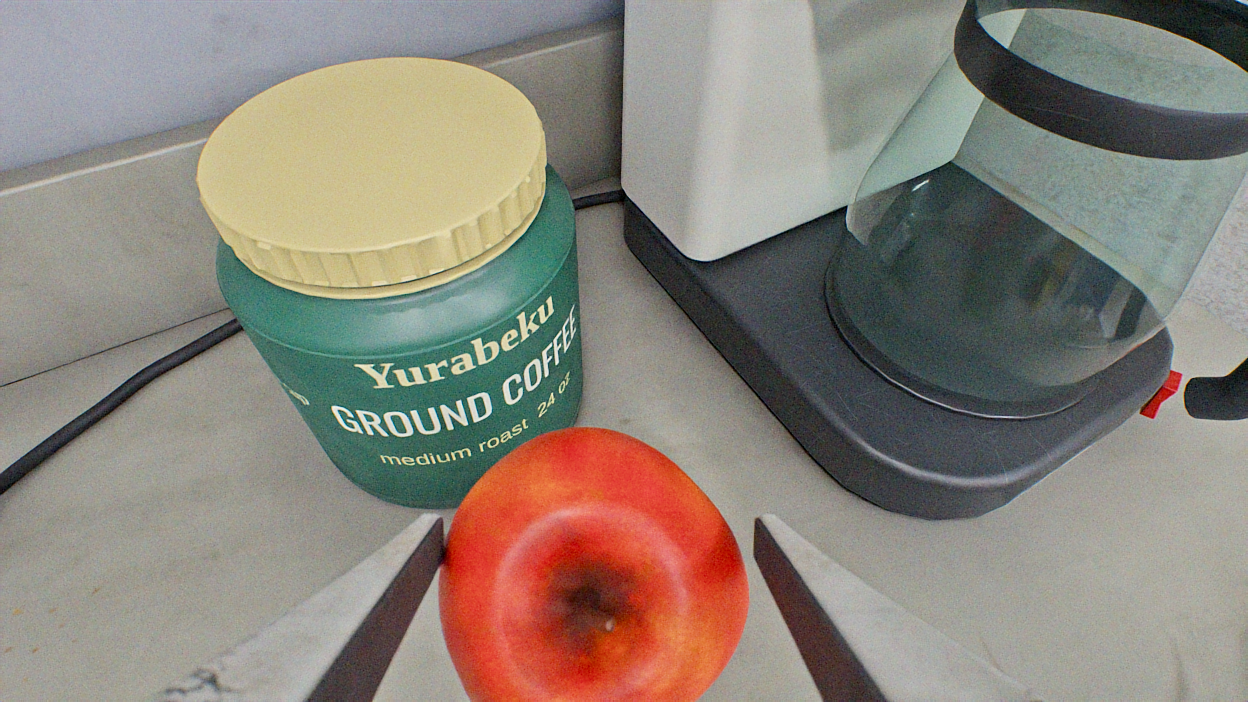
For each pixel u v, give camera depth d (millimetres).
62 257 306
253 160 207
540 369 250
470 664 132
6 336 317
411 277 195
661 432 323
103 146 298
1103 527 295
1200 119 183
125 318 342
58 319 325
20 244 293
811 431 296
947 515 281
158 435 318
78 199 293
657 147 316
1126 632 266
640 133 325
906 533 292
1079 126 195
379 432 238
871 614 101
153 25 280
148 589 271
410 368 210
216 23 291
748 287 329
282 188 199
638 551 132
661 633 130
